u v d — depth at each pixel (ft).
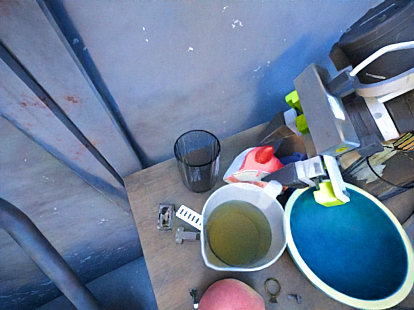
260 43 0.977
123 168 1.136
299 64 1.236
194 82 0.986
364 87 0.563
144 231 0.967
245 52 0.980
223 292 0.649
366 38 0.472
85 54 0.685
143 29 0.704
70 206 1.344
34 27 0.513
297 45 1.100
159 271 0.872
